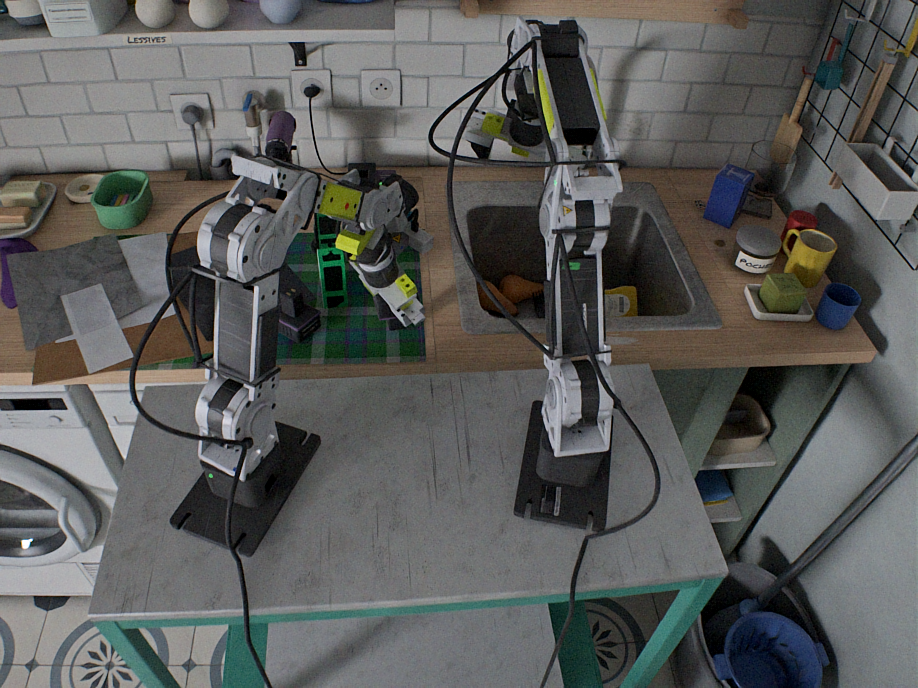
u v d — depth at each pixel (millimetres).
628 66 1527
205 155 1601
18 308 1261
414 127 1596
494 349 1242
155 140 1562
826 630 1518
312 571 894
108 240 1413
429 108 1568
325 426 1063
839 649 1466
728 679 1515
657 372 1303
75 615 1746
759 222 1571
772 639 1559
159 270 1349
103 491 1441
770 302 1327
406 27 1433
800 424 1524
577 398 897
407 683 1375
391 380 1136
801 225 1426
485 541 937
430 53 1476
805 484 1617
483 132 1104
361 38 1201
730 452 1626
